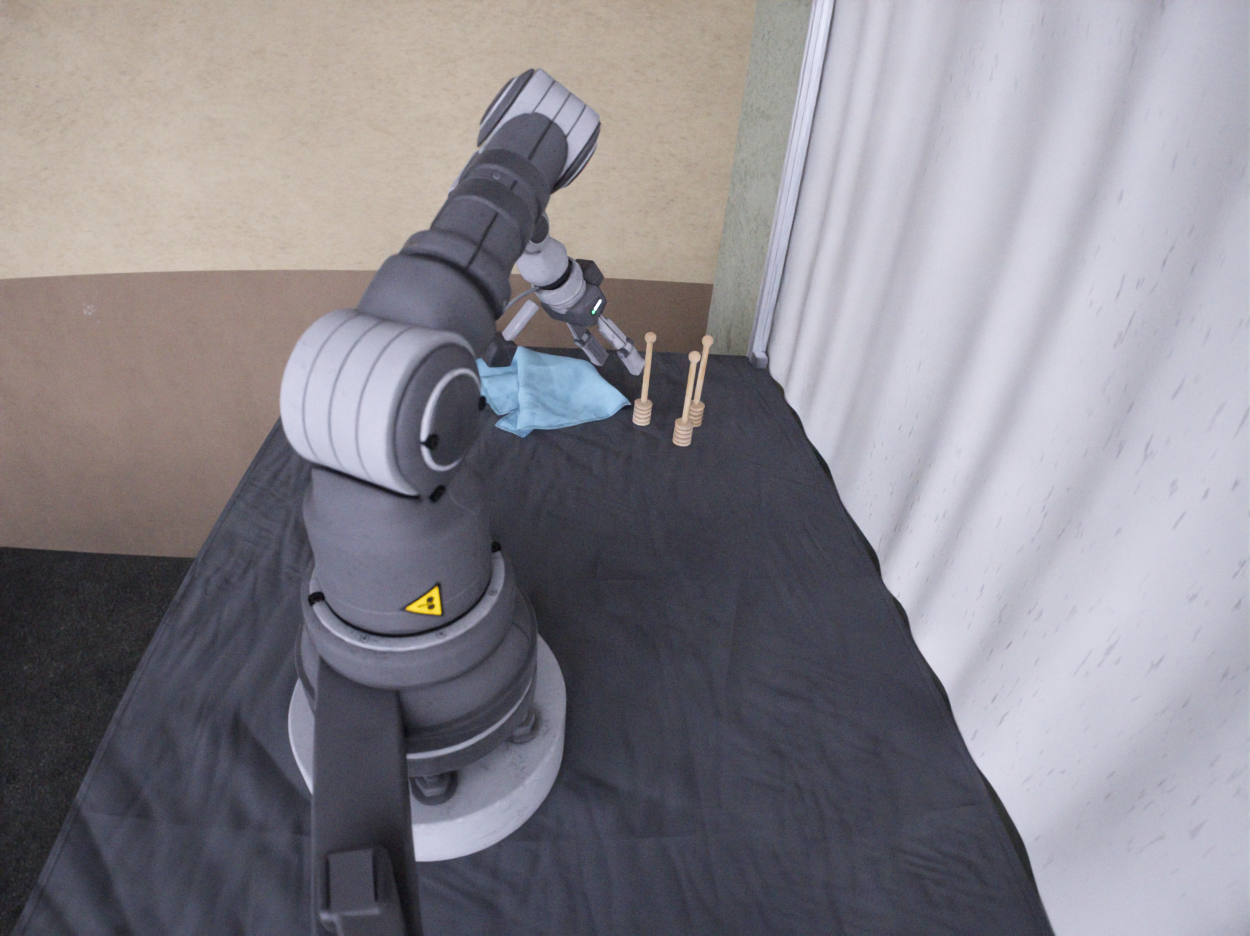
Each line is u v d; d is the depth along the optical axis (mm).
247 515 578
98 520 1566
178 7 959
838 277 695
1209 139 259
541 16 1050
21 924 278
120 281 1227
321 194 1185
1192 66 262
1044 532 386
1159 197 294
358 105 1103
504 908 336
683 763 422
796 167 779
